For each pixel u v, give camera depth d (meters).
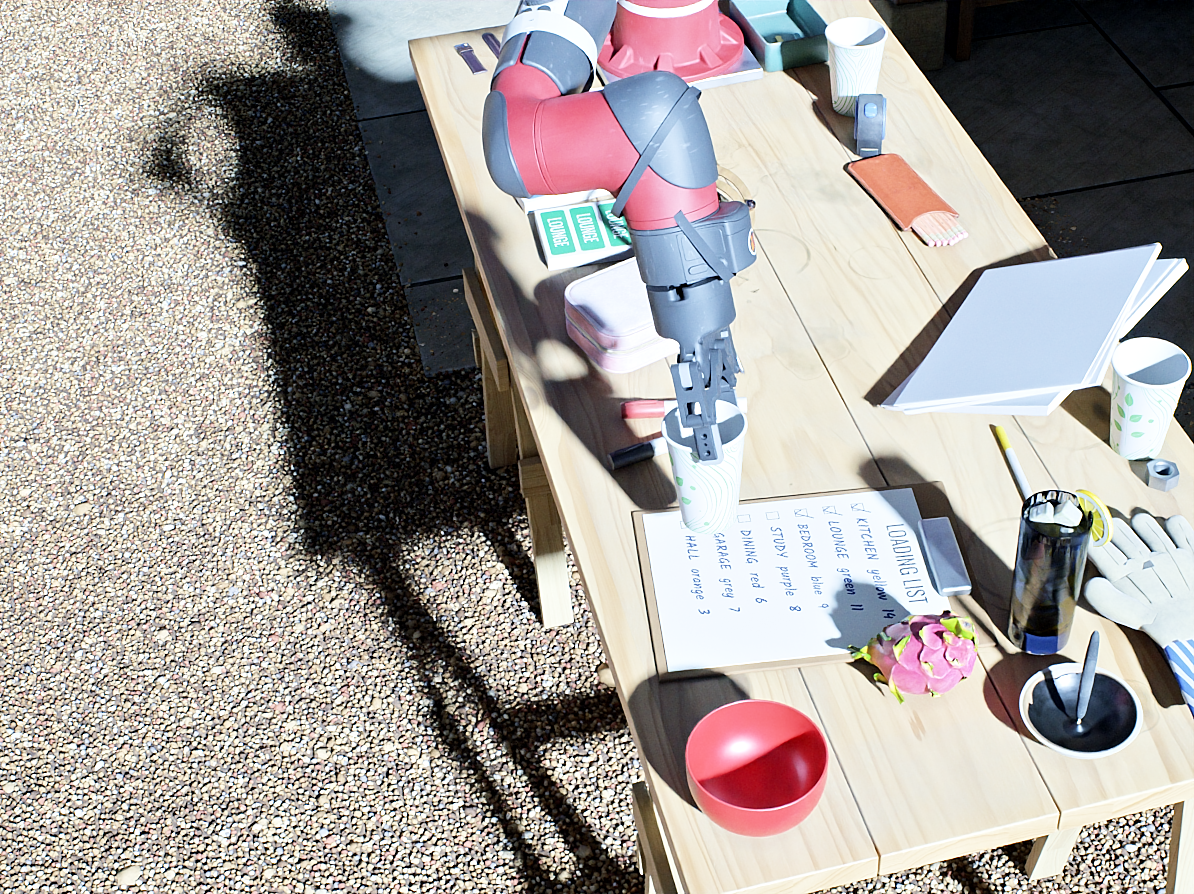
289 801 2.583
